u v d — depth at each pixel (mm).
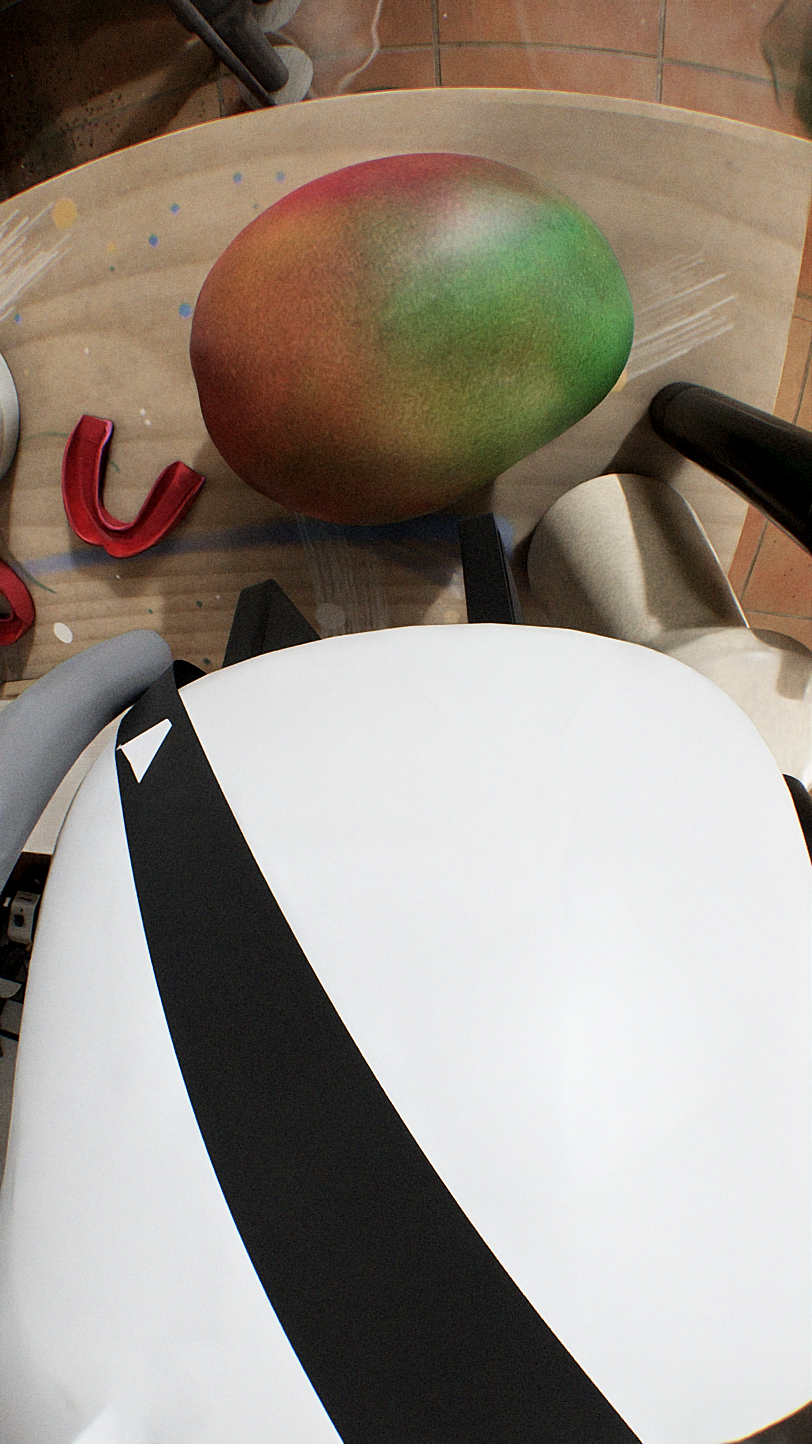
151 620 240
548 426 110
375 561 210
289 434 102
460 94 79
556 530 166
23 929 1968
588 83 331
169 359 149
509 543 198
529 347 87
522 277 76
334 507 126
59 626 245
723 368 132
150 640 50
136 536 203
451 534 197
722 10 211
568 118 80
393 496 121
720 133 73
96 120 373
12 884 2399
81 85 325
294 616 66
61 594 230
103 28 266
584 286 81
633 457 164
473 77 348
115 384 155
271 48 285
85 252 115
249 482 127
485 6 266
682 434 127
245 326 85
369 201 68
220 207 109
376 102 83
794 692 87
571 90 343
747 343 123
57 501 192
